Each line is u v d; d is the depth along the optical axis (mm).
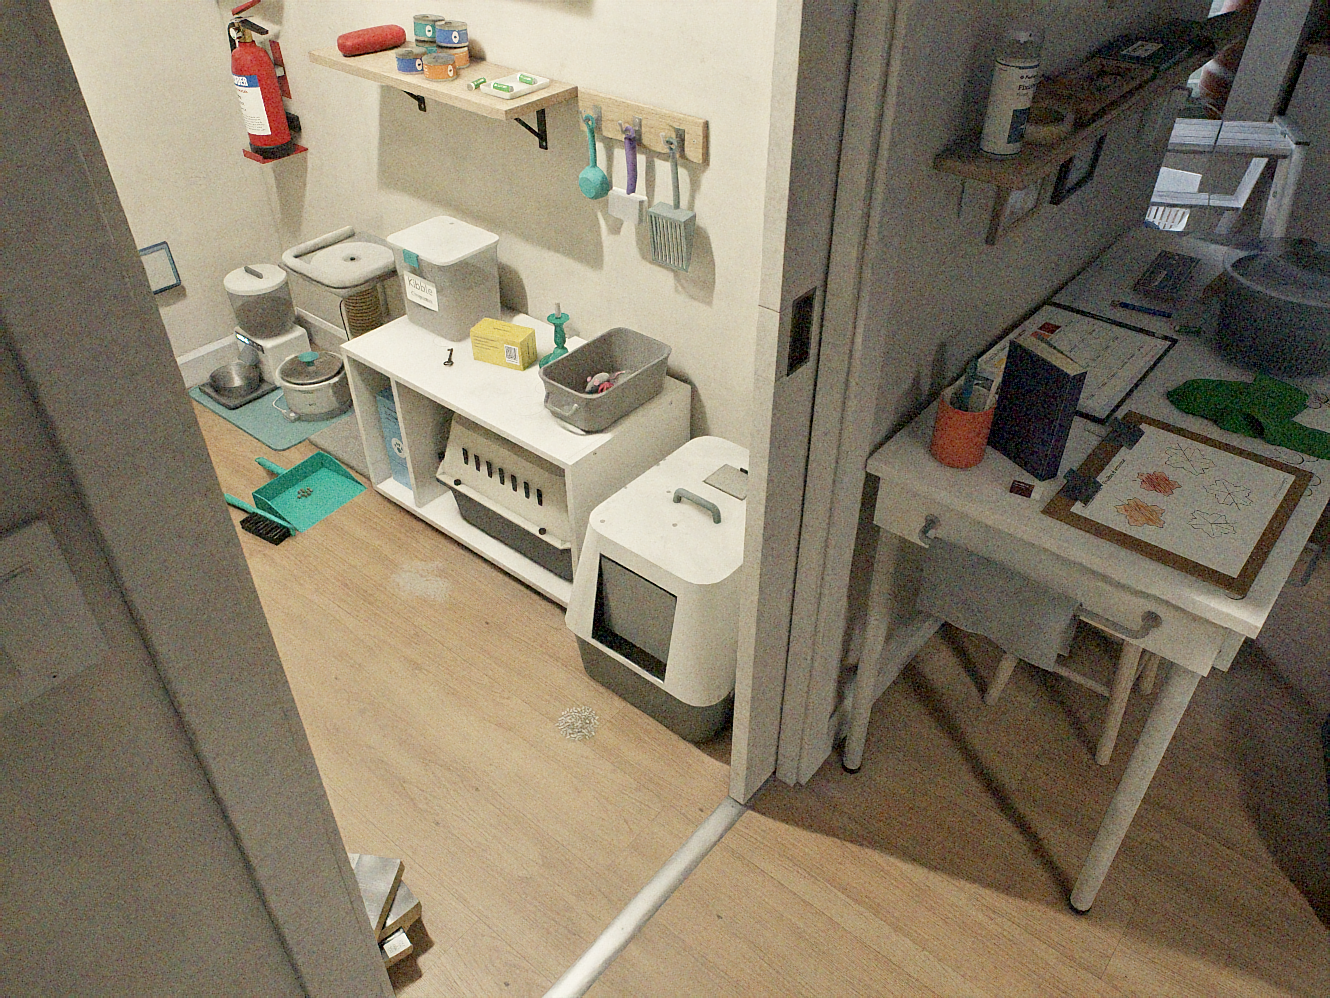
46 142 504
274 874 853
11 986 711
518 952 1686
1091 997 1628
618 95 1979
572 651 2215
